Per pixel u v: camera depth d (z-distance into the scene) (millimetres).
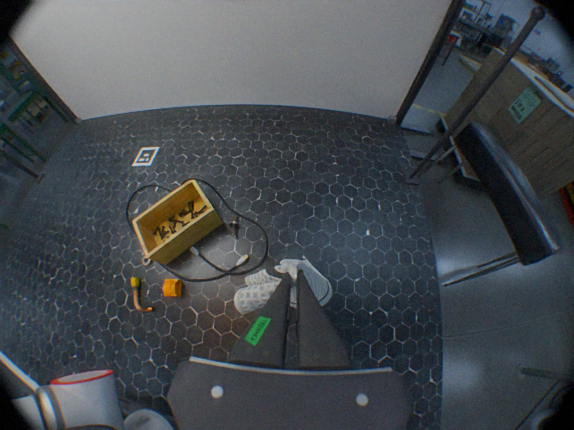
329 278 496
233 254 518
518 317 1141
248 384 77
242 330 435
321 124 748
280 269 192
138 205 576
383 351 411
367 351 413
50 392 139
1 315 348
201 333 426
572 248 1420
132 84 673
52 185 616
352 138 719
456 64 3615
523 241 727
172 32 497
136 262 494
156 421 276
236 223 532
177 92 737
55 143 2053
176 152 677
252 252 522
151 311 439
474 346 1084
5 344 307
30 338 343
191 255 512
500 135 1197
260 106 795
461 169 1671
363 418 61
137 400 330
